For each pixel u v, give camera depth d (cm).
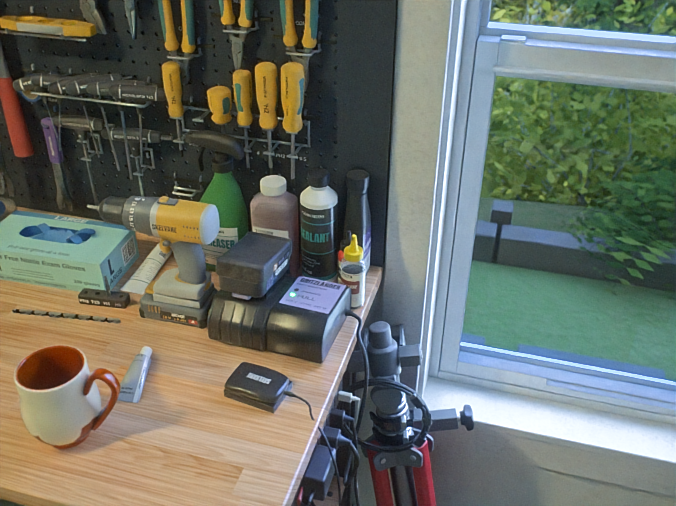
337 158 119.5
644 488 141.7
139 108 118.4
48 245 122.2
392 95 113.4
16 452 93.5
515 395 149.7
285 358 108.8
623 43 111.0
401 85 110.7
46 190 141.9
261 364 107.7
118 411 99.6
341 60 110.0
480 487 157.5
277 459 92.7
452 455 154.5
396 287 132.0
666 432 141.4
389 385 119.4
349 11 105.5
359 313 117.9
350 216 118.2
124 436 95.9
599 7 1053.5
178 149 127.6
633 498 146.4
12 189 134.9
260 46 112.5
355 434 109.4
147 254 132.2
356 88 111.8
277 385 100.3
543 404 147.5
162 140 127.5
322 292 111.6
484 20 115.6
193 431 96.6
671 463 135.5
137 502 87.2
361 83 111.1
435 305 143.4
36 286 123.9
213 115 115.3
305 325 105.7
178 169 130.0
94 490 88.6
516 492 155.1
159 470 91.2
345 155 118.7
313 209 115.5
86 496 87.9
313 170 115.8
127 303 119.1
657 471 138.4
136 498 87.7
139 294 122.1
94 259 119.1
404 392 119.4
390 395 119.9
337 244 122.5
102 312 117.9
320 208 115.3
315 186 114.7
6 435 95.9
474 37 113.1
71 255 120.0
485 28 115.6
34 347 110.7
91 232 123.2
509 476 153.0
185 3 109.2
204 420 98.3
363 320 119.3
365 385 113.2
